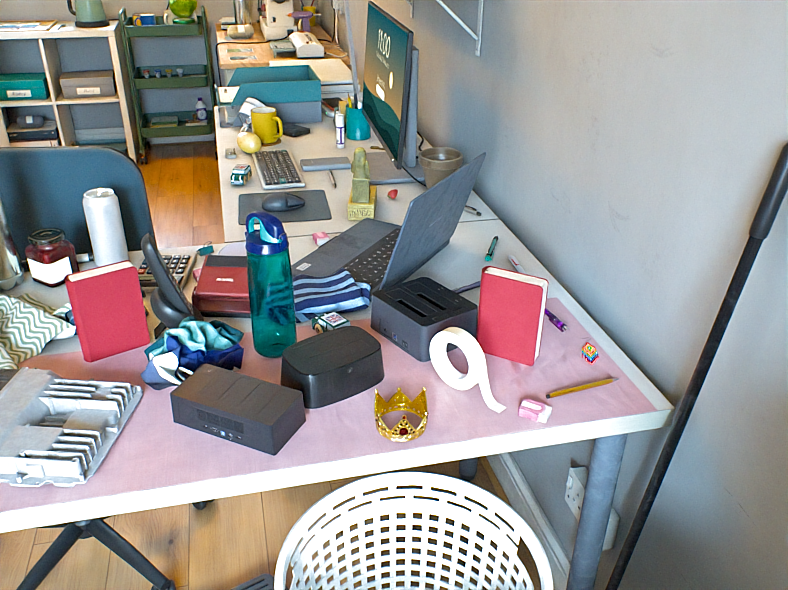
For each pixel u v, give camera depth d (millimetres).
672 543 1187
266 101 2367
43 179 1538
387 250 1529
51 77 3952
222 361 1121
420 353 1180
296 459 981
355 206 1689
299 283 1366
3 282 1369
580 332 1277
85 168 1534
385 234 1602
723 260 988
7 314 1284
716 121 972
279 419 972
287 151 2126
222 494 962
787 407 900
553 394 1104
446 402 1095
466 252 1561
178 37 4320
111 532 1653
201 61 4416
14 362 1146
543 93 1481
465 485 1190
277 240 1086
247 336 1252
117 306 1162
